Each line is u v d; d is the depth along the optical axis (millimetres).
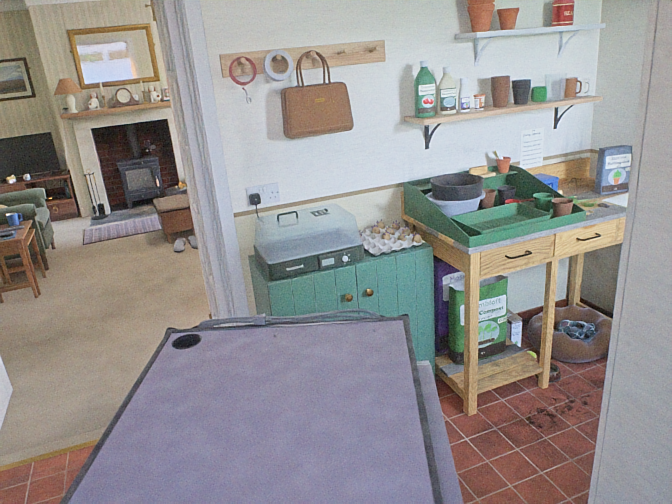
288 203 2413
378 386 996
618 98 2720
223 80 2142
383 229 2516
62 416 2719
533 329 2904
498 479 2113
